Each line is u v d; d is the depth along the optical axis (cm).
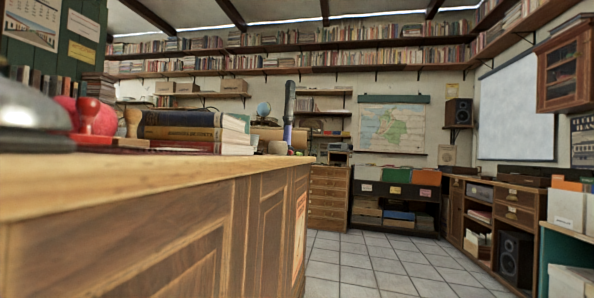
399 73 330.3
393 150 326.1
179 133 42.1
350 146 295.5
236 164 37.7
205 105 403.6
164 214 26.2
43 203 13.3
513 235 173.2
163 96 412.4
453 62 293.8
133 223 22.3
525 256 163.0
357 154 340.7
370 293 157.9
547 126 190.3
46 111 14.6
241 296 49.5
